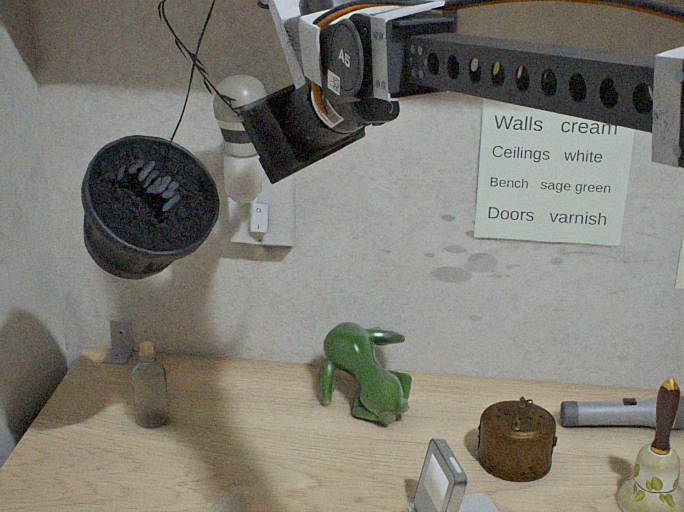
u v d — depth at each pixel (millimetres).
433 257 1319
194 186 1021
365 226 1314
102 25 1252
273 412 1292
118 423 1266
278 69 1247
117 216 972
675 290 1297
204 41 1244
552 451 1183
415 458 1210
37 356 1345
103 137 1309
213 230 1342
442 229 1303
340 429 1261
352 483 1167
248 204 1195
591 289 1310
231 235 1315
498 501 1142
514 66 641
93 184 980
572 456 1218
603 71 565
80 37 1261
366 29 781
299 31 836
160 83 1272
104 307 1407
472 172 1268
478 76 738
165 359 1402
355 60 780
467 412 1297
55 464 1192
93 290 1398
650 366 1343
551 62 606
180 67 1261
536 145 1242
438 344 1368
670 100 498
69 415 1281
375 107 869
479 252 1309
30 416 1335
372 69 784
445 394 1333
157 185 982
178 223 994
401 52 762
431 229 1304
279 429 1259
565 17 1182
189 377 1362
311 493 1150
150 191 979
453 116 1244
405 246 1318
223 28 1235
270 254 1345
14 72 1224
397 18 764
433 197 1287
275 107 944
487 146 1250
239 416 1283
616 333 1330
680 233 1267
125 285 1389
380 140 1266
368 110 865
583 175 1249
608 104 614
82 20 1252
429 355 1376
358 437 1246
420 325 1360
